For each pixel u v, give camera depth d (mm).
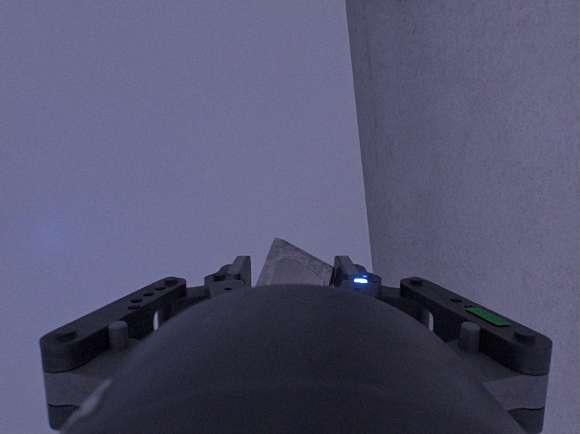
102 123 260
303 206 402
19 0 224
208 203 323
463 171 563
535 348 89
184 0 292
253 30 339
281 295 55
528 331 95
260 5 341
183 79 298
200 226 320
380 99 631
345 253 459
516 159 505
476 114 526
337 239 446
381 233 713
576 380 529
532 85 467
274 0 351
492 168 531
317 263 179
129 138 274
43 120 237
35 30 230
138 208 283
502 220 541
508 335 96
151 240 292
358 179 463
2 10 219
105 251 269
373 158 676
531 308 547
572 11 420
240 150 341
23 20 226
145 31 275
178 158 301
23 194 233
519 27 460
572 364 527
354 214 464
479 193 554
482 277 589
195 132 309
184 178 306
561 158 467
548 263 513
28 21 227
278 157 372
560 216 486
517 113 488
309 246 414
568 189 471
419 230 649
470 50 508
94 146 258
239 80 333
